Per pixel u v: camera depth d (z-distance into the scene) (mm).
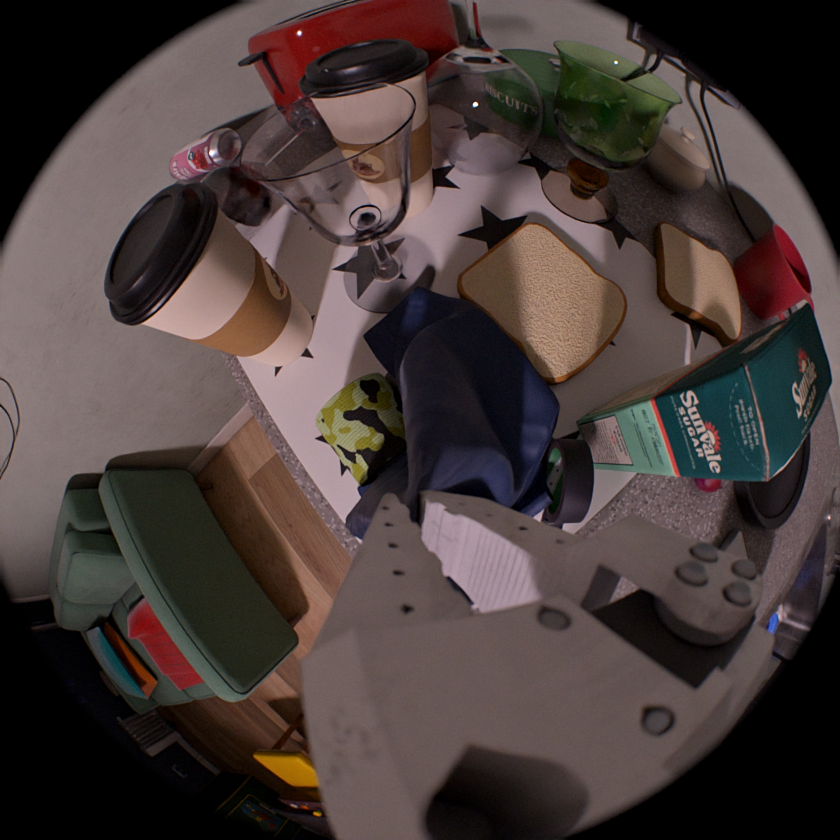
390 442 192
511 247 238
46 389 375
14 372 249
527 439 217
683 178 196
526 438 218
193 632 615
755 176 133
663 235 221
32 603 465
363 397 198
